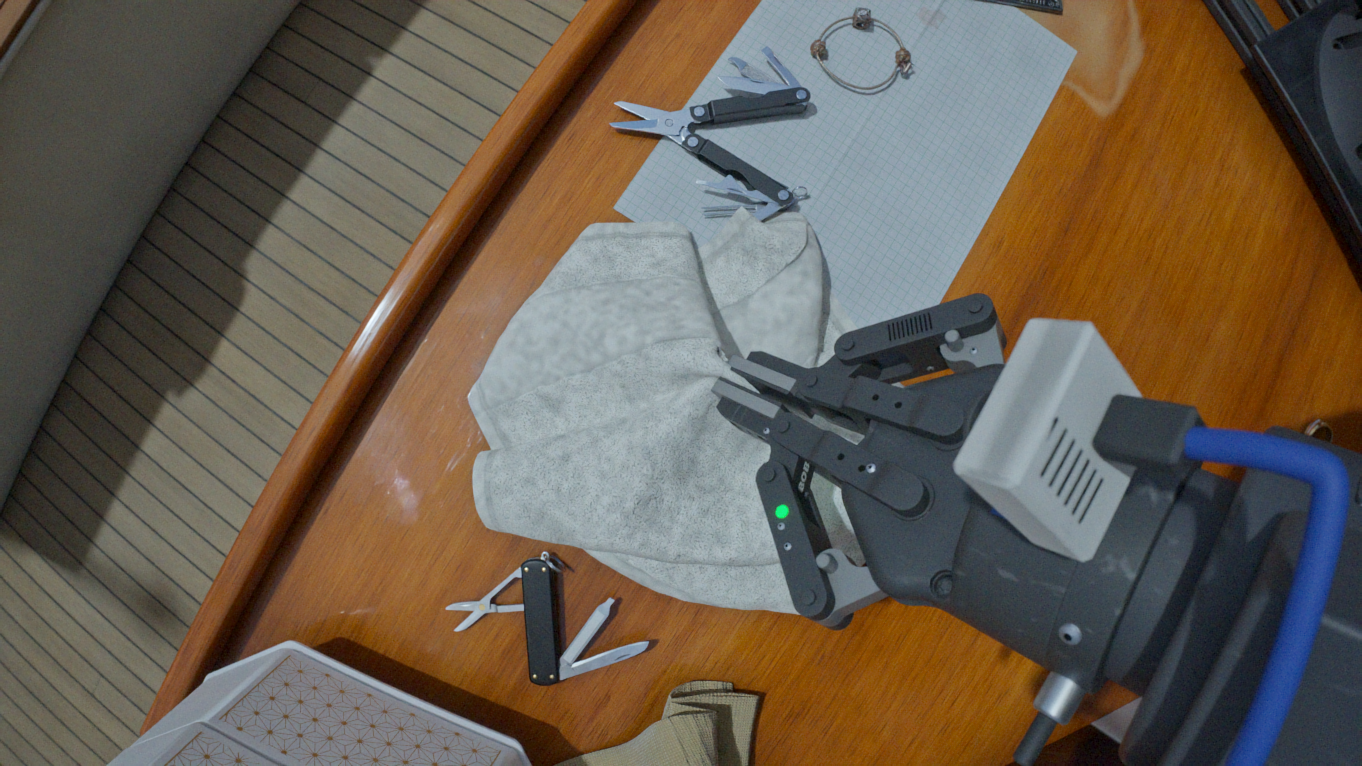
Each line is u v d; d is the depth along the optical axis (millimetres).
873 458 218
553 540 313
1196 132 355
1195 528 142
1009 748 333
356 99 1105
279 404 1072
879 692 334
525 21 1117
